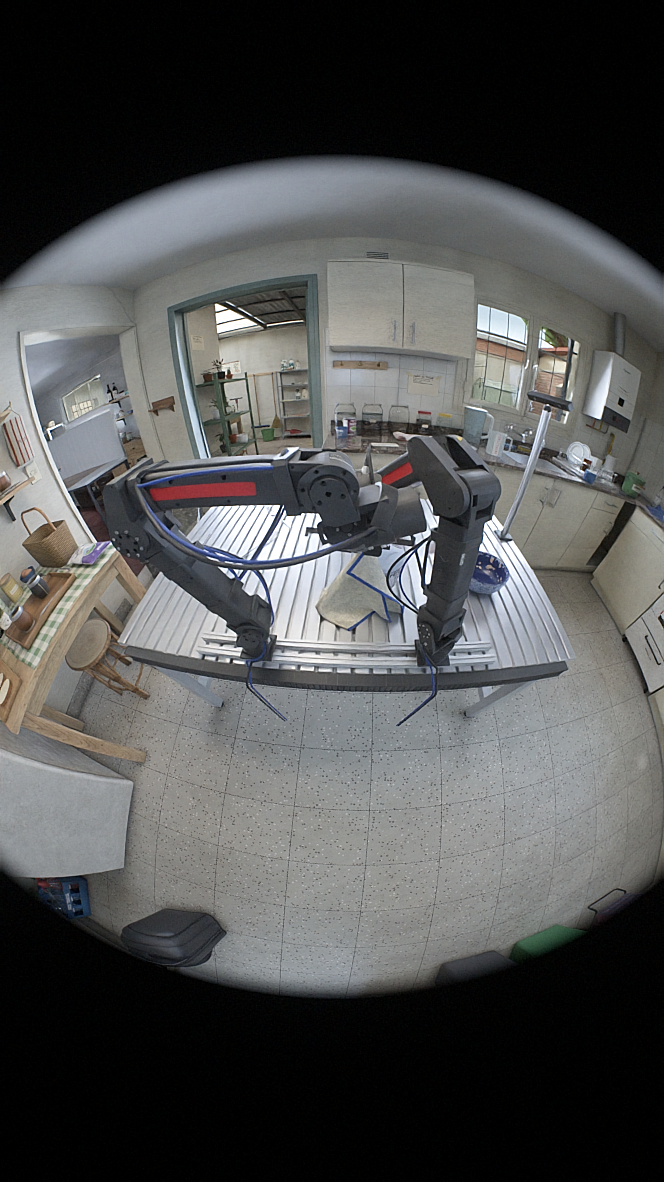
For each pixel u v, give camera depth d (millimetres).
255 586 707
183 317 887
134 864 324
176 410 1413
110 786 523
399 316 770
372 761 894
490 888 294
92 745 546
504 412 1305
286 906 321
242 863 492
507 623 590
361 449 1142
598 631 1260
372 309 752
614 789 465
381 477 362
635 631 1019
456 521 331
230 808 702
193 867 421
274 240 413
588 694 957
